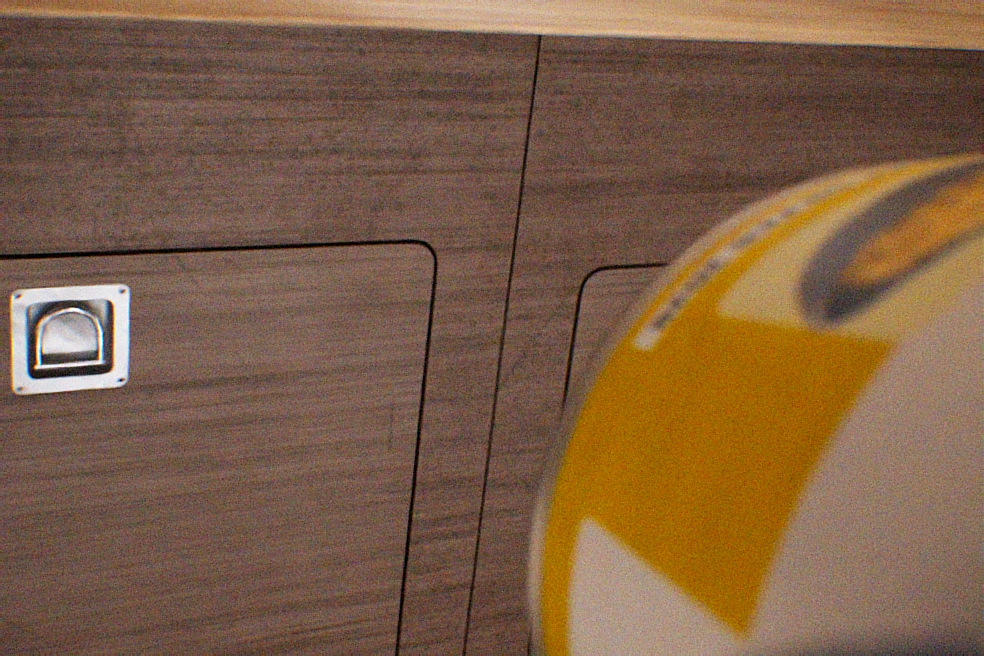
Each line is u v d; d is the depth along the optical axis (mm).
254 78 910
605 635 93
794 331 83
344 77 938
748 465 77
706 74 1068
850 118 1149
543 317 1090
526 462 1140
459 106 985
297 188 955
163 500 1004
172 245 931
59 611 1002
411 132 976
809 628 63
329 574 1096
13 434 933
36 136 863
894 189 96
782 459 73
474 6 202
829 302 82
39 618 997
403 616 1146
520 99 1004
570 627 103
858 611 60
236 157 926
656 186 1088
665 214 1103
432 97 973
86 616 1013
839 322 78
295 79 923
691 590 78
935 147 1204
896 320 72
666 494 87
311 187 959
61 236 895
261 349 991
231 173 929
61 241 896
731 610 72
